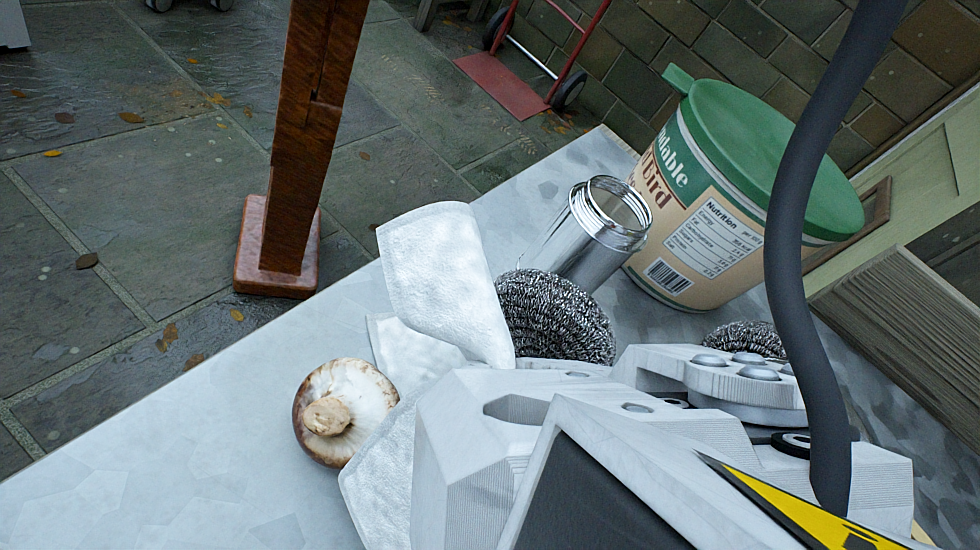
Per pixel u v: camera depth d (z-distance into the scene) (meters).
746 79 2.013
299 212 1.026
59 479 0.185
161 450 0.203
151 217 1.182
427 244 0.156
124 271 1.085
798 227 0.065
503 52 2.428
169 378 1.003
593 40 2.277
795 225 0.065
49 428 0.879
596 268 0.304
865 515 0.063
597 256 0.296
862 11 0.054
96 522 0.183
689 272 0.365
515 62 2.421
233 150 1.397
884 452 0.073
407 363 0.265
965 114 1.496
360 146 1.623
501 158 1.916
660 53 2.146
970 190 1.109
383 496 0.182
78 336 0.979
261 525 0.203
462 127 1.925
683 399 0.093
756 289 0.471
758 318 0.444
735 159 0.313
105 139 1.252
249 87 1.564
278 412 0.230
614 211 0.333
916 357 0.460
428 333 0.152
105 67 1.375
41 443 0.863
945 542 0.377
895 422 0.441
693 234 0.344
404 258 0.157
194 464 0.205
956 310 0.426
